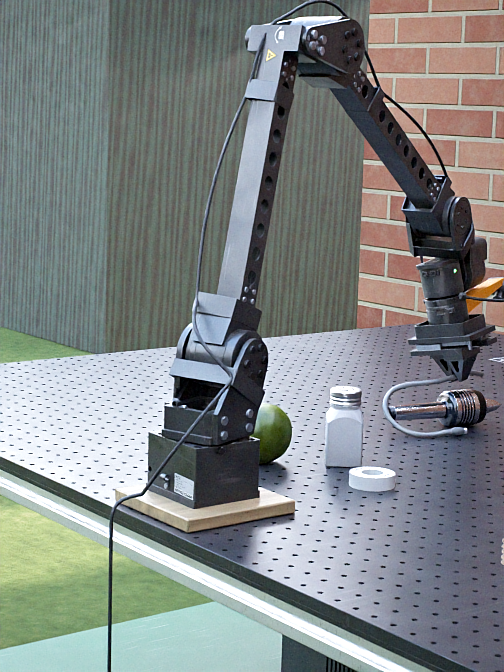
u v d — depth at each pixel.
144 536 1.592
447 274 2.037
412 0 3.206
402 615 1.321
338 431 1.832
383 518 1.623
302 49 1.643
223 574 1.495
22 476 1.807
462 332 2.027
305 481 1.769
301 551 1.498
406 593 1.380
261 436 1.820
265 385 2.343
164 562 1.585
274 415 1.830
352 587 1.392
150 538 1.582
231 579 1.484
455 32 3.115
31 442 1.923
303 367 2.507
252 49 1.668
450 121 3.146
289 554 1.487
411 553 1.501
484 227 3.093
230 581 1.486
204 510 1.579
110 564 1.595
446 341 2.042
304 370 2.480
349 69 1.719
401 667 1.301
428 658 1.243
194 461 1.578
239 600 1.476
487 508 1.675
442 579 1.423
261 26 1.666
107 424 2.039
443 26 3.140
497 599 1.373
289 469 1.823
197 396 1.669
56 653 2.521
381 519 1.619
